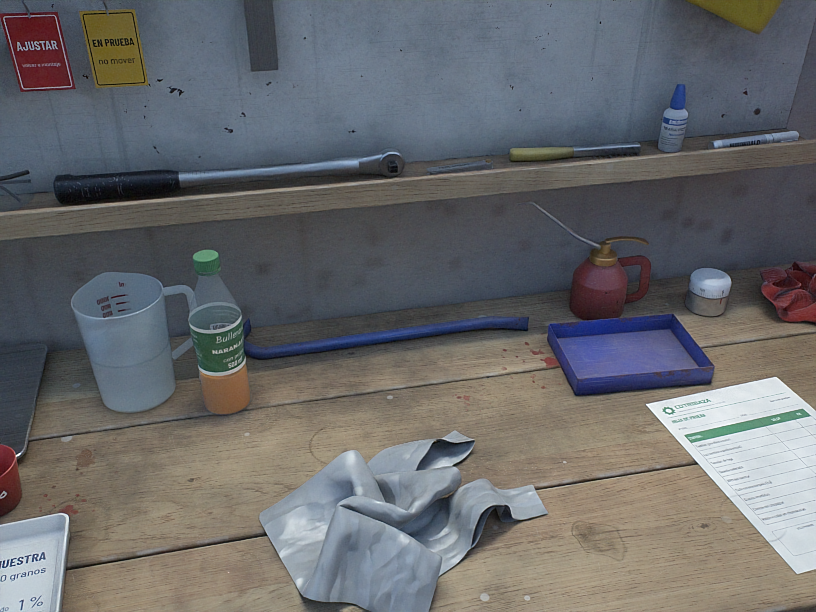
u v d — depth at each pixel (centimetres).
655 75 120.4
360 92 112.0
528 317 126.0
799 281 135.5
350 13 106.3
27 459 103.3
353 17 106.6
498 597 85.4
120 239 118.7
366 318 130.7
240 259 124.6
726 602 85.1
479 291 137.4
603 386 113.6
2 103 103.0
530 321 129.9
